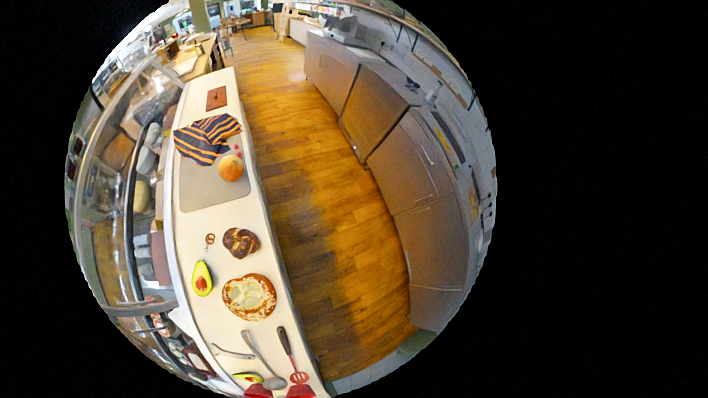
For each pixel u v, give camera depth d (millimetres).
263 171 1462
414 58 620
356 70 948
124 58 1490
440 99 603
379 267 1084
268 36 3394
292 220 1284
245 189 434
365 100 1028
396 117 784
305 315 968
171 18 2652
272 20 3418
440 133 479
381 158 1089
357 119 1240
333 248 1182
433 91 568
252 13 3601
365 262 1116
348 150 1541
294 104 1826
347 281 1065
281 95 1909
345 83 1177
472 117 298
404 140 786
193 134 523
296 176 1435
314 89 1970
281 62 2379
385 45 814
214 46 1295
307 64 1714
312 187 1391
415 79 768
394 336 714
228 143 499
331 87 1438
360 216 1274
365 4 435
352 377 476
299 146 1563
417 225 817
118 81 260
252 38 3366
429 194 663
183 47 1284
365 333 822
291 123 1691
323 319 941
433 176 608
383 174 1115
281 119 1719
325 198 1349
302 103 1833
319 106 1811
